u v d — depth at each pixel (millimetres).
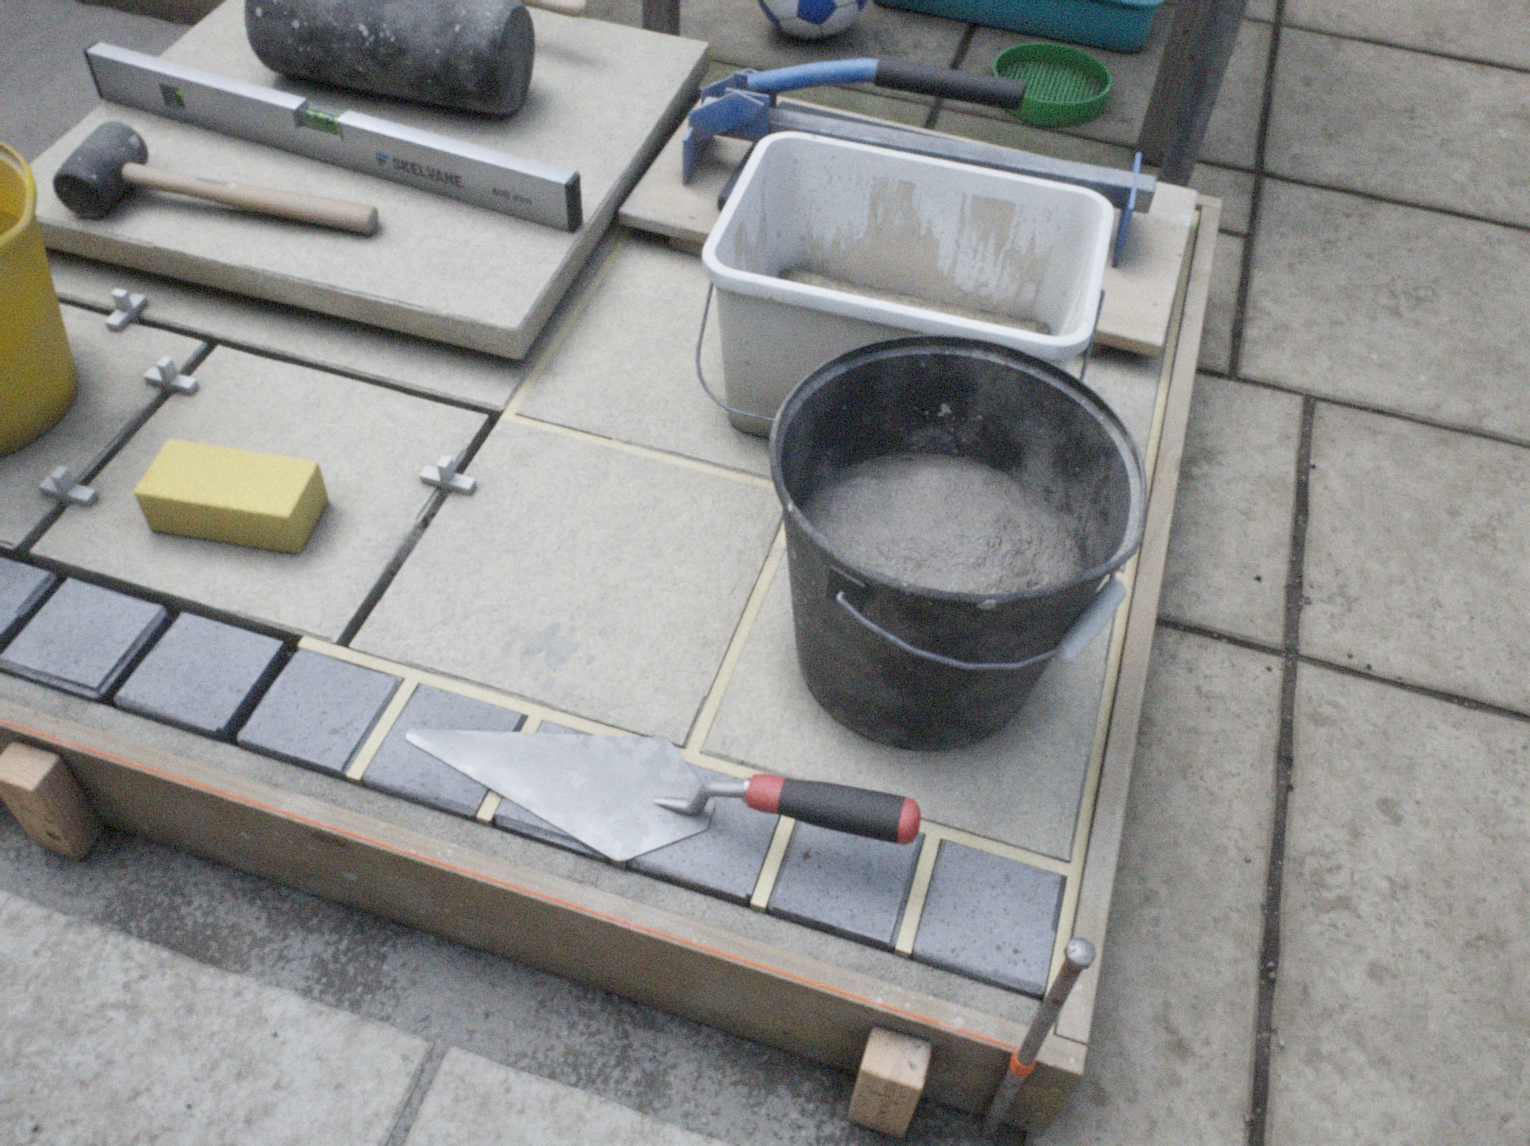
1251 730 1251
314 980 1059
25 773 1032
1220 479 1470
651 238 1504
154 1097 991
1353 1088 1038
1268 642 1324
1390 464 1498
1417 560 1402
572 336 1387
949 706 1010
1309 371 1596
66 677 1082
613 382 1343
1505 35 2170
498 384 1334
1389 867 1165
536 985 1065
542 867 1005
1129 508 956
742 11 2105
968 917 983
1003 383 1060
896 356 1050
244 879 1112
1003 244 1301
